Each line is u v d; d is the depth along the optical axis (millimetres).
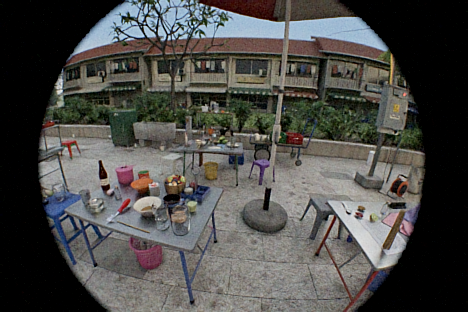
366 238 814
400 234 811
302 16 1816
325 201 1586
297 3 1658
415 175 2259
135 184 1183
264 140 3437
